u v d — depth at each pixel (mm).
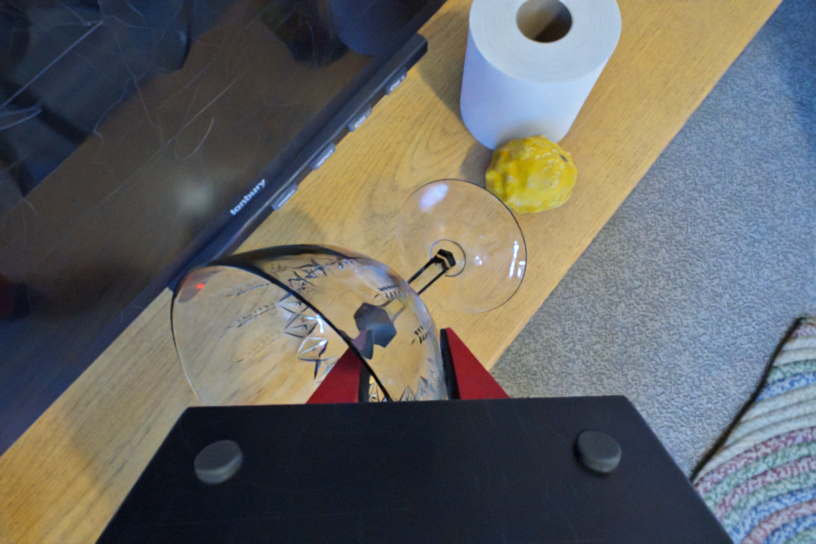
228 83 232
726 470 809
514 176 321
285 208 386
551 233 371
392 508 53
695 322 896
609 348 890
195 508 53
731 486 803
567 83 296
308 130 318
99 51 171
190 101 220
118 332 294
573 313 910
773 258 923
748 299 904
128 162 214
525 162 315
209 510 53
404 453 60
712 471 811
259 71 244
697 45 411
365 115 344
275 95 266
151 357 358
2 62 149
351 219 381
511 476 57
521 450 61
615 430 64
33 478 338
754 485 808
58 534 327
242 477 57
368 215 382
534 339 900
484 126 369
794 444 823
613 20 306
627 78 406
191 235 289
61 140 182
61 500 333
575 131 394
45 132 174
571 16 309
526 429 64
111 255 244
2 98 156
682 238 941
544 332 903
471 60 325
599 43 301
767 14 418
